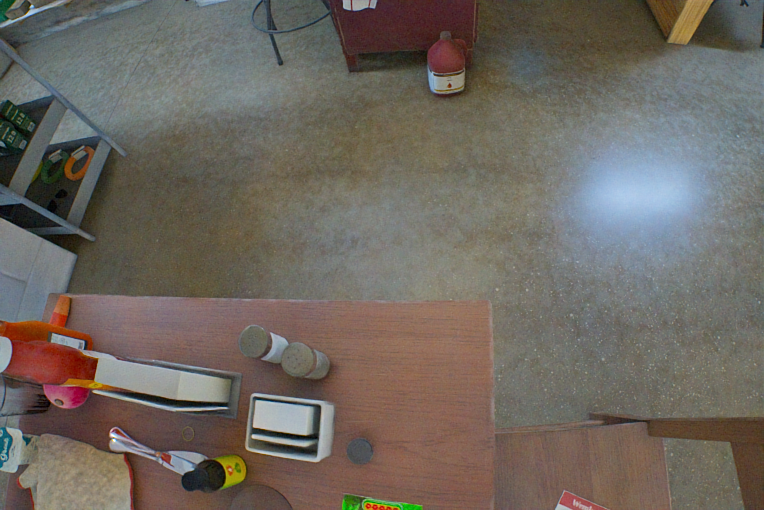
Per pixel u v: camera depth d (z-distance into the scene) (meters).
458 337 0.445
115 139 1.753
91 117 1.873
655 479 0.584
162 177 1.589
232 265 1.371
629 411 1.021
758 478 0.378
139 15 2.253
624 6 1.668
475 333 0.444
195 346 0.481
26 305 1.238
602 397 1.050
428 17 1.348
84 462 0.421
